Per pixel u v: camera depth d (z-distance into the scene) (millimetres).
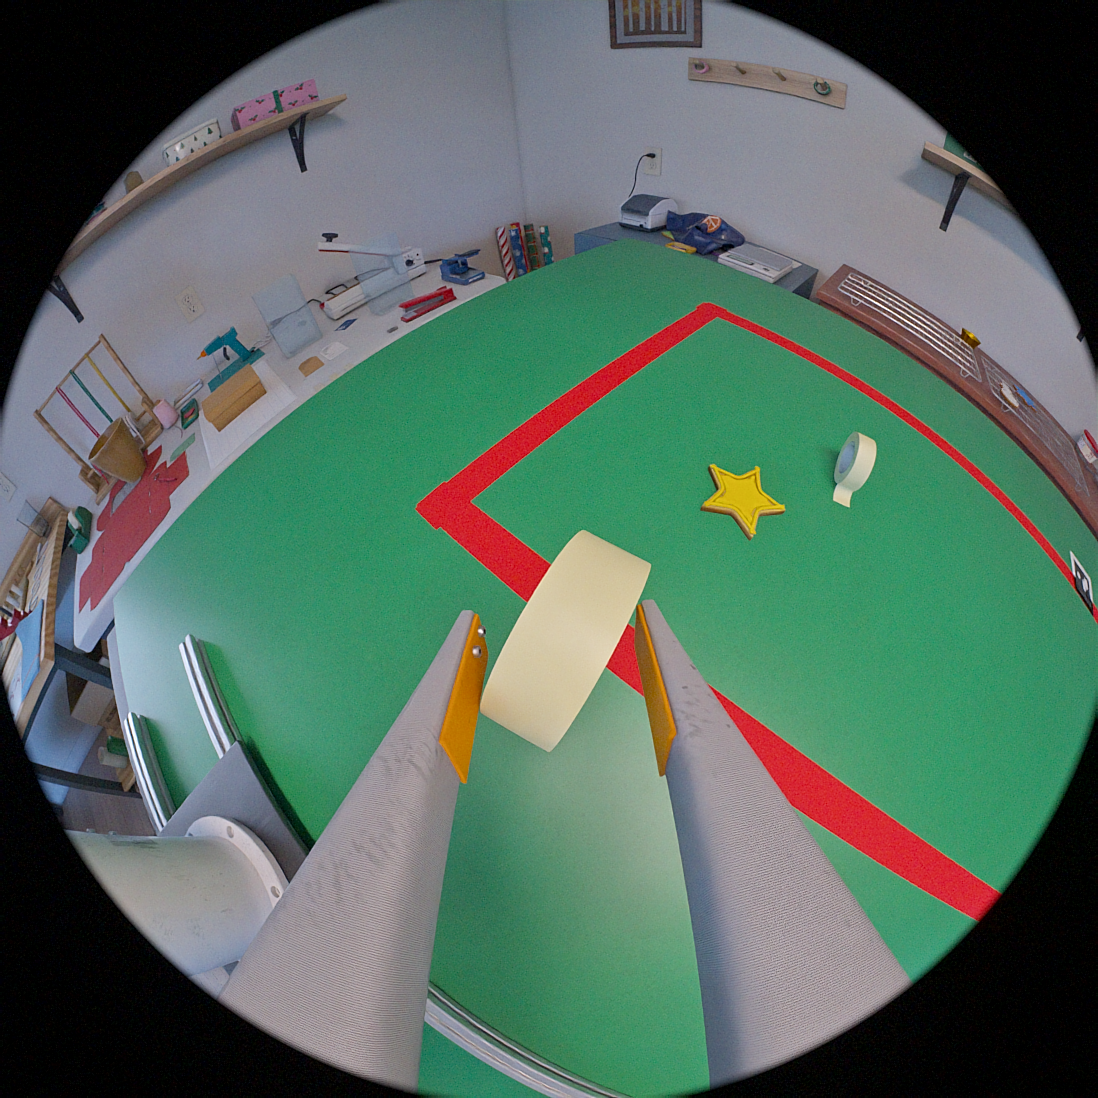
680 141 789
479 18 499
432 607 280
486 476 340
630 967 142
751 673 239
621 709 235
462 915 167
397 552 306
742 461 335
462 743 70
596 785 211
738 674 240
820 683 229
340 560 306
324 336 825
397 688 249
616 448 349
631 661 251
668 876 176
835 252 768
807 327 478
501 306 518
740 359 422
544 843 194
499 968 145
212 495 367
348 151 738
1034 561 244
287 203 737
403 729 62
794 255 877
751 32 309
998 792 140
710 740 55
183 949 53
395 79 600
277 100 371
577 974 142
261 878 142
